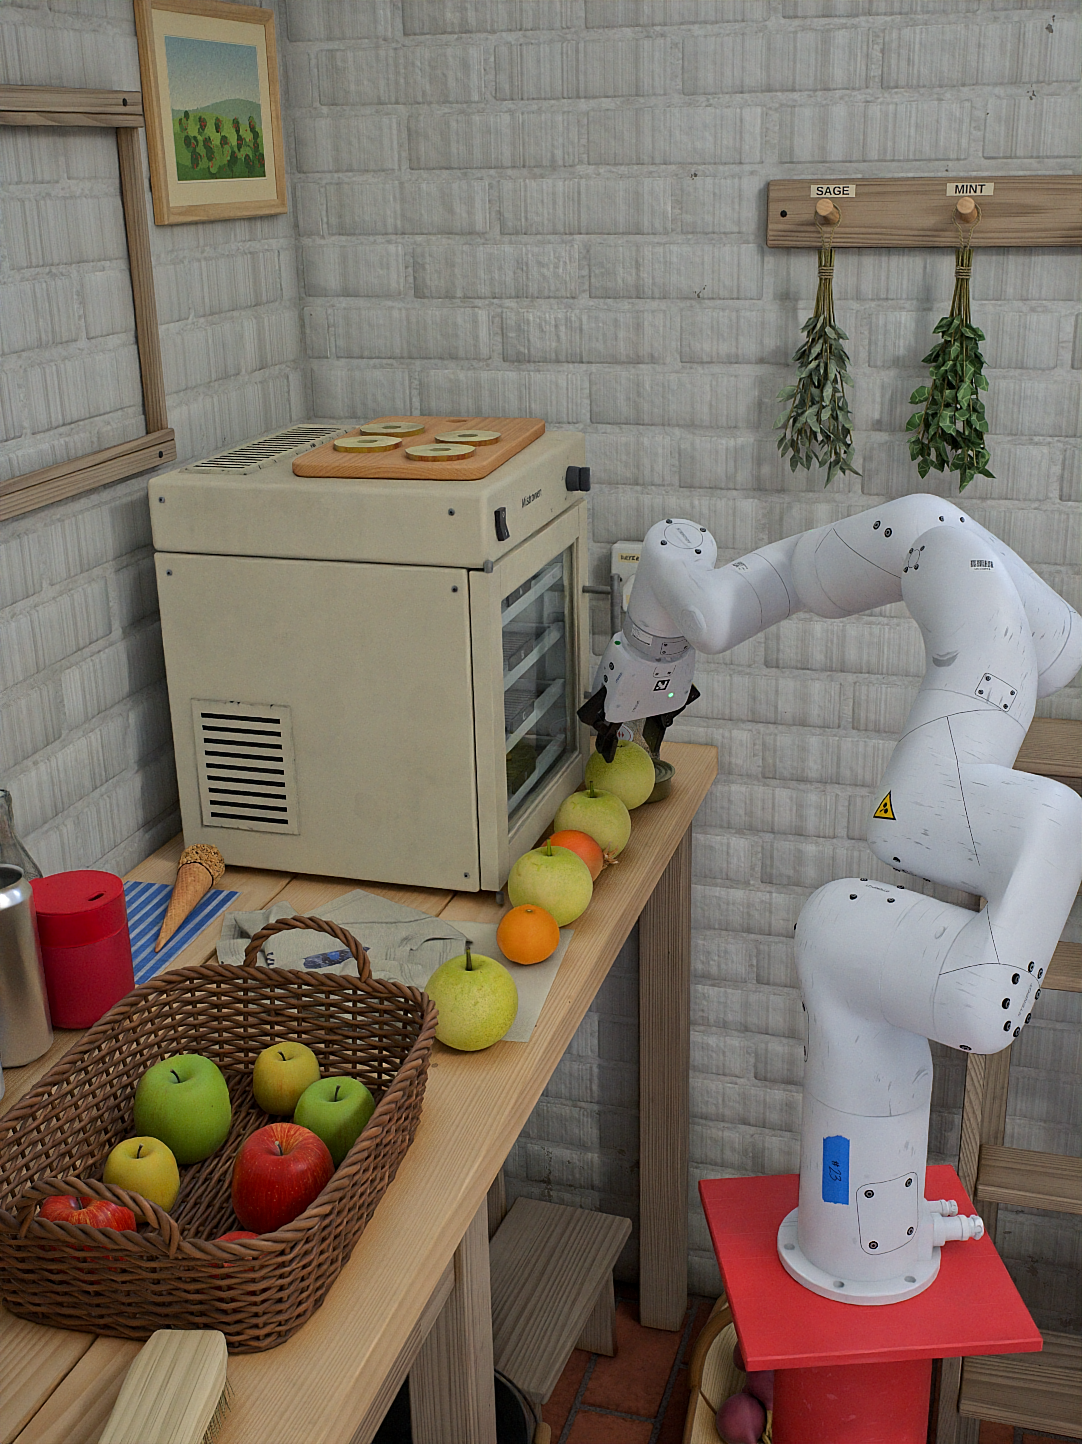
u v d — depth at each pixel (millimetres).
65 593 1623
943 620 1208
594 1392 2232
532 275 1974
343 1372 1031
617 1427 2170
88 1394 1017
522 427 1775
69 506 1617
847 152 1826
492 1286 2125
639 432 2004
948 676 1194
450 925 1621
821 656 2029
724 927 2194
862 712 2038
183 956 1575
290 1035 1429
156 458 1708
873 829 1190
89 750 1683
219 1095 1230
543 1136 2394
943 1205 1273
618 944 1640
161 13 1686
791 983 2193
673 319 1946
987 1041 1096
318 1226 1039
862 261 1860
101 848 1719
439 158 1960
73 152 1572
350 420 2108
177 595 1651
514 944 1522
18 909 1343
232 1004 1351
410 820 1660
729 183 1874
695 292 1926
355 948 1317
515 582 1632
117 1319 1055
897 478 1929
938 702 1190
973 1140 1884
